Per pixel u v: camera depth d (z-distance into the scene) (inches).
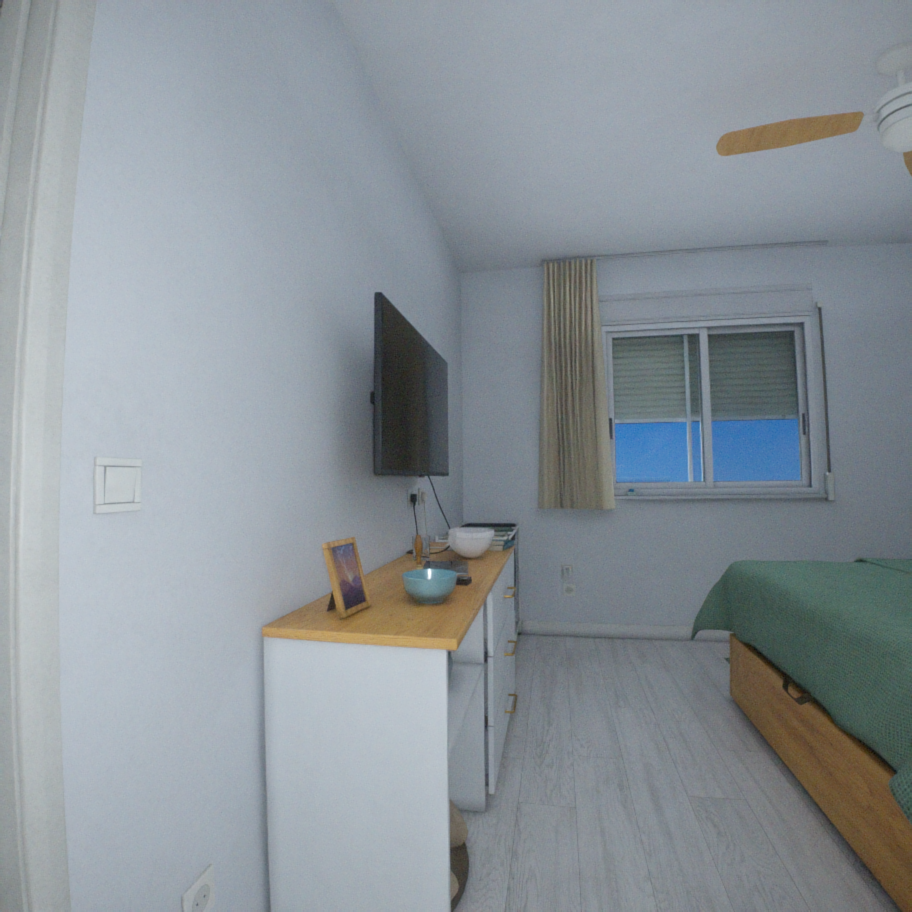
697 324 132.15
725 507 128.83
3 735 22.71
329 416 58.48
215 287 38.49
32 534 23.73
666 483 132.60
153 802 30.75
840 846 52.90
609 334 137.37
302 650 42.27
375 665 40.90
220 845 36.86
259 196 44.47
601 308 137.26
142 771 30.07
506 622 80.93
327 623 43.81
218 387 38.80
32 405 23.89
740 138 72.21
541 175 97.89
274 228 47.00
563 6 60.60
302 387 52.20
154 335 32.32
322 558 55.94
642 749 76.55
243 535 41.64
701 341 132.36
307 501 52.82
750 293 129.53
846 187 99.07
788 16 60.47
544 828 59.04
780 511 126.04
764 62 68.33
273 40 46.38
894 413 121.44
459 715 49.06
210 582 37.36
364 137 70.61
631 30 63.98
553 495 137.06
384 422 59.29
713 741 77.97
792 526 125.28
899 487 120.44
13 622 23.02
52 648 24.42
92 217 27.53
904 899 42.12
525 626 137.33
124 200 29.75
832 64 67.81
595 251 131.84
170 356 33.75
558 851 55.03
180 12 33.90
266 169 45.56
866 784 49.46
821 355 124.62
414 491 93.58
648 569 132.01
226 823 37.74
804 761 63.23
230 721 38.98
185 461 35.07
